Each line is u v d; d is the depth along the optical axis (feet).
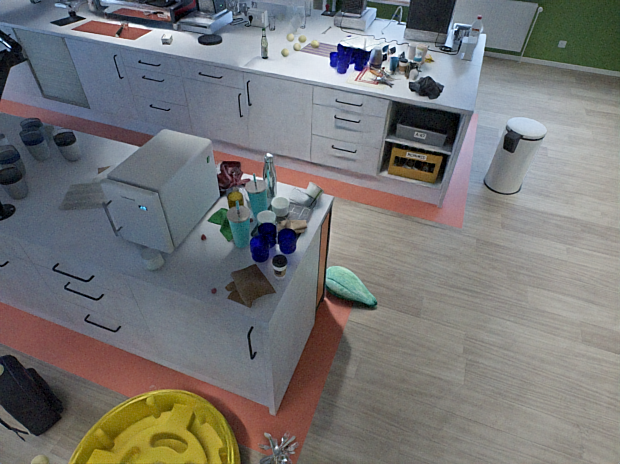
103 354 7.980
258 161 12.782
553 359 8.188
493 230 10.839
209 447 6.801
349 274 8.801
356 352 8.170
